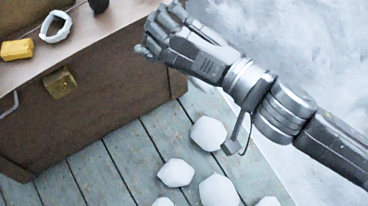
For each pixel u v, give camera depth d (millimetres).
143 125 1178
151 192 1086
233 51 475
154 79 1001
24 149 901
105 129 1093
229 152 522
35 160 992
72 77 744
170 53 485
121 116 1081
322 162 466
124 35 754
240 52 478
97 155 1131
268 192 1084
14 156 898
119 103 1003
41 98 764
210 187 1024
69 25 689
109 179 1101
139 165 1119
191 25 466
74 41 693
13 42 659
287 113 439
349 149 450
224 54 473
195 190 1089
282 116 442
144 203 1073
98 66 795
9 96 663
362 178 464
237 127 513
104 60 789
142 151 1137
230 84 472
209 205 1026
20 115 765
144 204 1072
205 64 479
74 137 1018
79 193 1082
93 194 1081
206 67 481
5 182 1088
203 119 1128
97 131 1073
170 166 1060
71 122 935
